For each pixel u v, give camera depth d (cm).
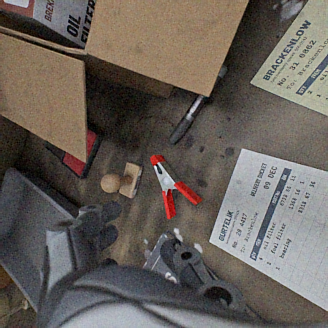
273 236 28.1
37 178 51.5
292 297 27.5
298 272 27.0
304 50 26.4
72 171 45.5
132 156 39.3
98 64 23.2
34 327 53.2
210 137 31.9
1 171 55.0
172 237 34.7
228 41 17.6
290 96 27.0
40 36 38.7
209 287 10.8
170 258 14.6
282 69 27.4
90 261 8.2
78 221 11.8
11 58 27.8
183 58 18.4
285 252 27.6
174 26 18.2
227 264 31.1
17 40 25.8
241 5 17.2
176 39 18.3
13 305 57.5
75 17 29.7
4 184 51.8
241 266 30.2
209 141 31.9
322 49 25.7
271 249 28.3
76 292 6.1
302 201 26.6
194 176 33.2
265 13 28.5
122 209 40.6
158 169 35.0
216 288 10.5
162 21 18.3
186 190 32.0
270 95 28.1
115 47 19.3
